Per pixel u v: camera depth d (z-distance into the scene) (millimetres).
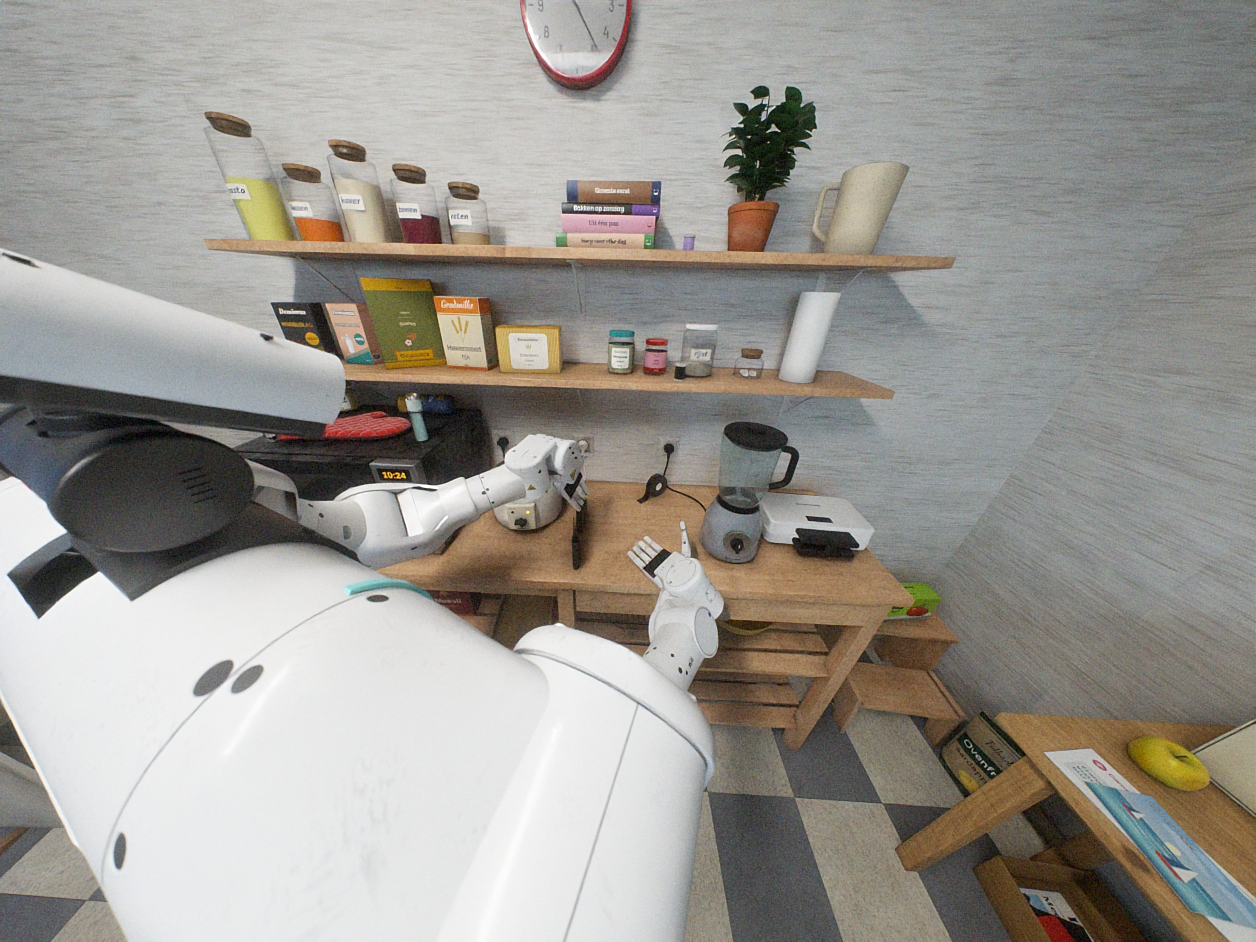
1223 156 768
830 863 990
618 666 128
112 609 119
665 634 510
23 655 117
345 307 877
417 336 905
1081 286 901
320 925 78
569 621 926
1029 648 1107
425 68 754
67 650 112
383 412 1042
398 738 100
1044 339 968
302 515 404
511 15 711
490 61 745
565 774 105
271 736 90
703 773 130
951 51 709
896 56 715
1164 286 861
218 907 76
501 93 769
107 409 106
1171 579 832
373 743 97
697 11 697
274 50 751
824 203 840
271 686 95
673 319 984
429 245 718
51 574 228
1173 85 718
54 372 96
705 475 1236
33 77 790
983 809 785
